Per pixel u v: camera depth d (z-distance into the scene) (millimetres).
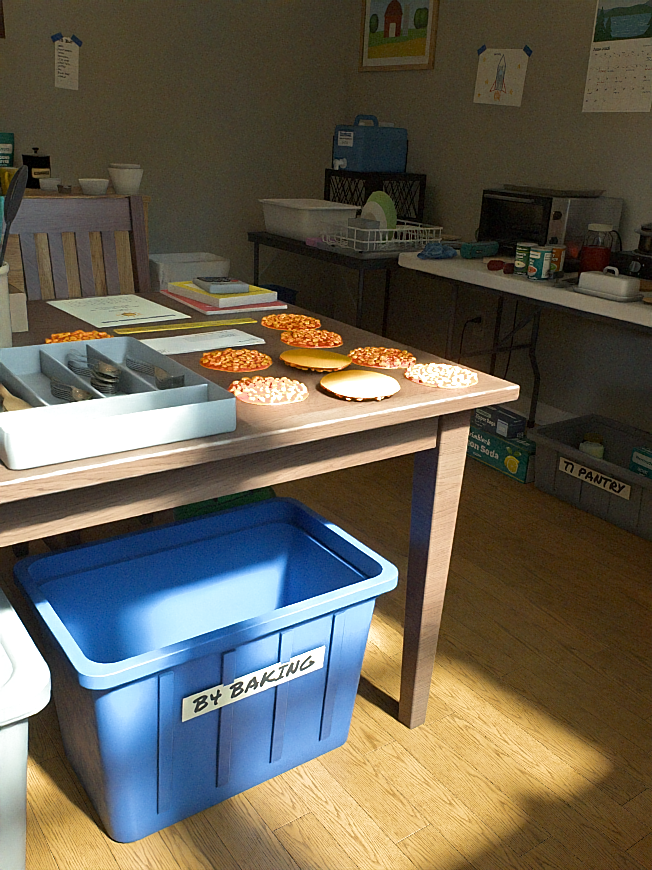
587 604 2175
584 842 1431
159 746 1310
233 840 1396
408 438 1398
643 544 2523
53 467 984
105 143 3652
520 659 1928
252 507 1711
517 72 3357
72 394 1137
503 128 3467
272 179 4194
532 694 1808
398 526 2551
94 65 3520
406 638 1629
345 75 4248
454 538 2494
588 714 1754
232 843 1390
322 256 3182
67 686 1377
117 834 1364
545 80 3254
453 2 3577
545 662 1922
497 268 2734
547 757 1625
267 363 1451
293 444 1170
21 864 1259
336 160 3550
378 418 1249
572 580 2291
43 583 1474
